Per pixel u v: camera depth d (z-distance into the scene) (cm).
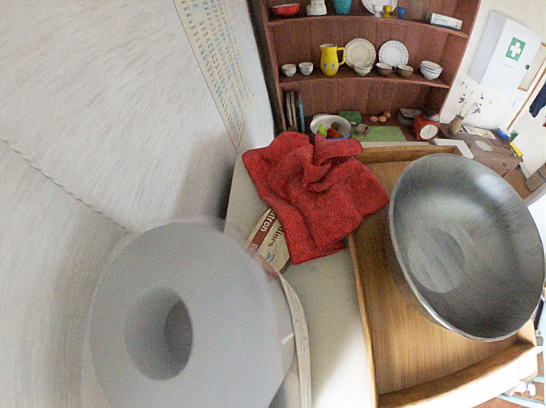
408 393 18.0
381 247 29.1
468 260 25.0
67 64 7.7
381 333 23.5
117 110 14.7
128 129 16.7
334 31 80.4
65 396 6.3
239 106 55.0
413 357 21.1
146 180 20.2
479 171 21.6
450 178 25.1
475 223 25.2
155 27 16.8
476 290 21.6
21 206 6.4
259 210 35.8
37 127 6.9
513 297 15.9
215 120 39.2
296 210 30.8
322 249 27.4
